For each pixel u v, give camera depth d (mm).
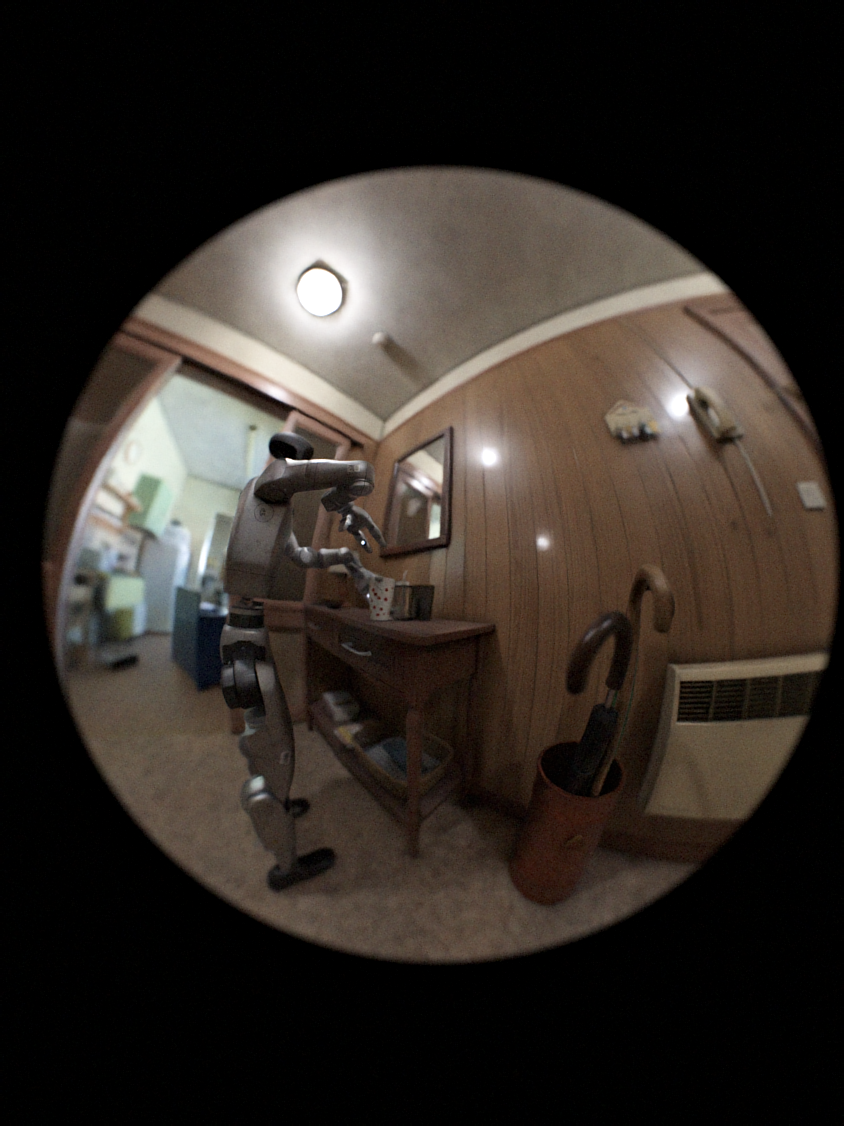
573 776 215
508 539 687
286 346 783
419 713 378
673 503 350
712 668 197
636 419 410
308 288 433
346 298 579
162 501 1113
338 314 668
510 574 663
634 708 330
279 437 384
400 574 1033
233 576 292
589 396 530
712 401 203
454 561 824
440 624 595
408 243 325
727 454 224
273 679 277
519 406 739
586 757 198
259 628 347
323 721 738
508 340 856
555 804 217
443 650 476
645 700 318
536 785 286
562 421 601
